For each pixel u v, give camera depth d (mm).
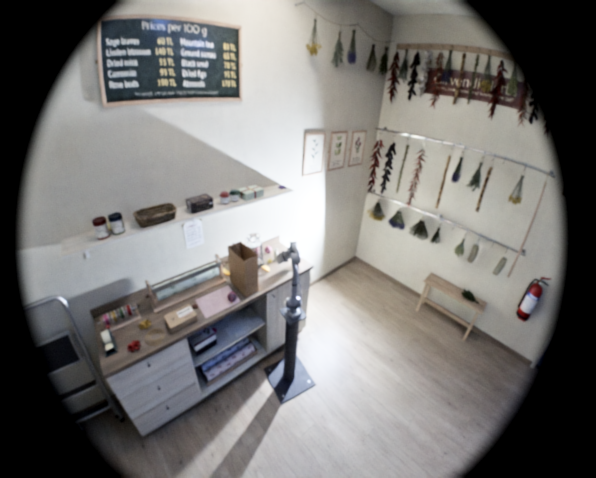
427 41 2437
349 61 2426
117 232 1429
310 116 2357
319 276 3570
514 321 2467
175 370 1681
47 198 1219
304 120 2326
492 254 2528
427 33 2406
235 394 2166
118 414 1796
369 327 2917
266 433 1901
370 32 2467
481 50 2047
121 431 1759
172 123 1572
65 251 1252
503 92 2037
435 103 2587
